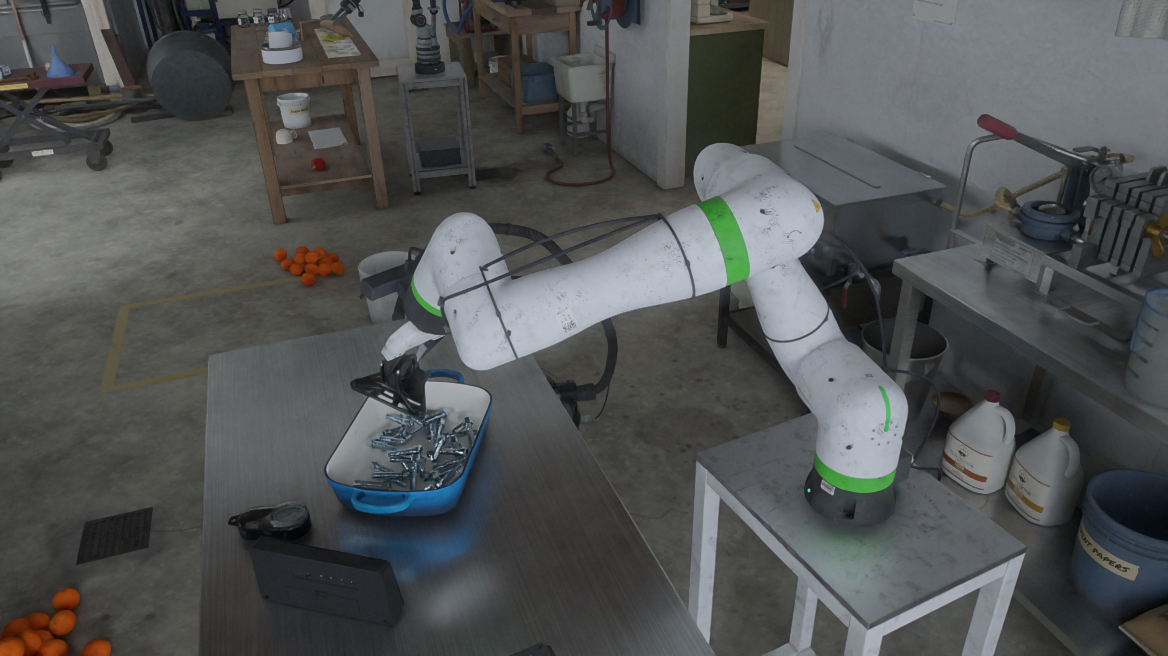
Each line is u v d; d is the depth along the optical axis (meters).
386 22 7.725
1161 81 2.176
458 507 1.458
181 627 2.332
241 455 1.597
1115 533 1.932
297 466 1.565
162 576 2.498
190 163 5.841
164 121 6.779
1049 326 1.911
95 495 2.822
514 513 1.442
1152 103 2.209
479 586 1.301
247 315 3.900
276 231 4.758
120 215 5.022
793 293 1.440
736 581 2.433
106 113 6.691
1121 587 1.978
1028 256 2.056
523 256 4.396
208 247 4.585
